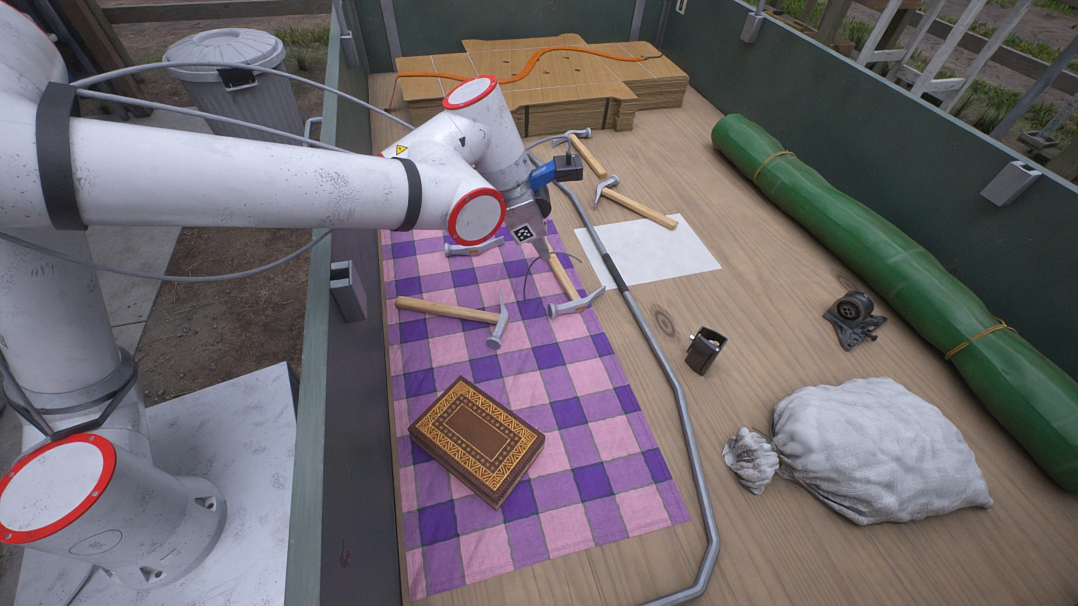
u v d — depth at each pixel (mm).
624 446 709
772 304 928
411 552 597
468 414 675
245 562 593
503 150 594
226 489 653
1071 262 731
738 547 618
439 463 677
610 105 1338
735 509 652
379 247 995
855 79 1036
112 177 290
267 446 699
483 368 795
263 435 711
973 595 588
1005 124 1987
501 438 652
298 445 383
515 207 651
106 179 289
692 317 895
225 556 596
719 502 658
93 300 467
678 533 627
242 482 661
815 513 652
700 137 1388
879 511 615
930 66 2015
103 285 1579
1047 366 711
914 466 613
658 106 1494
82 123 287
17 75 291
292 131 1996
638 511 644
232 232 1804
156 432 706
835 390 711
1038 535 641
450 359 805
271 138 1929
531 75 1386
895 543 628
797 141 1230
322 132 732
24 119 264
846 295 894
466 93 563
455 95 572
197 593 567
